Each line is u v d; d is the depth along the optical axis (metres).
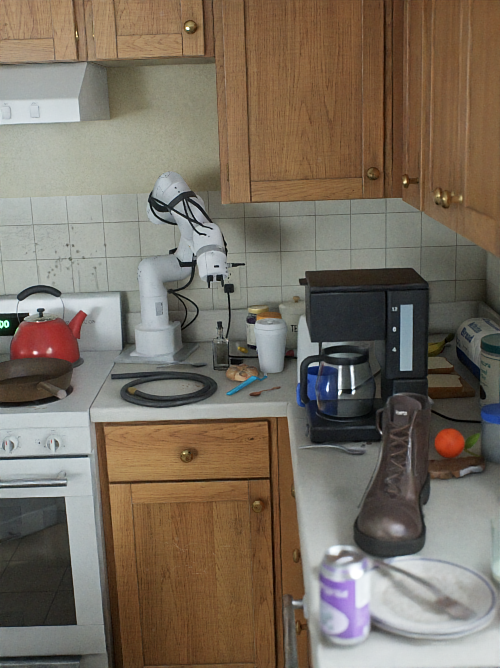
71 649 2.287
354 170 2.324
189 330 2.736
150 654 2.366
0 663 2.279
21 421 2.138
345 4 2.223
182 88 2.581
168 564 2.300
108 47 2.244
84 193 2.657
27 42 2.242
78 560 2.224
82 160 2.633
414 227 2.677
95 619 2.265
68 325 2.548
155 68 2.567
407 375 1.824
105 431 2.202
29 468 2.163
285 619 1.587
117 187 2.652
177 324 2.616
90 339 2.682
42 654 2.291
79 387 2.324
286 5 2.224
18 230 2.685
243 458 2.219
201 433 2.203
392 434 1.505
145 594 2.322
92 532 2.205
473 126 1.509
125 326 2.735
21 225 2.681
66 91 2.165
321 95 2.277
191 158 2.630
